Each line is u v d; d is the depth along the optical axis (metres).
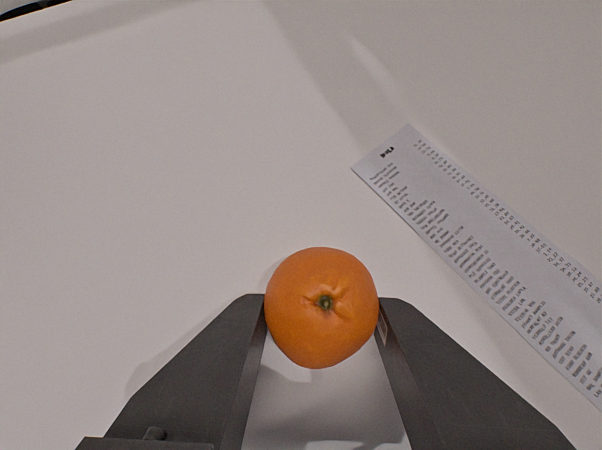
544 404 0.126
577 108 0.187
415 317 0.109
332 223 0.162
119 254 0.160
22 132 0.196
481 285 0.146
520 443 0.063
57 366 0.139
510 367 0.132
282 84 0.204
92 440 0.060
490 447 0.062
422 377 0.081
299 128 0.189
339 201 0.167
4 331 0.146
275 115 0.194
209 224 0.165
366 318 0.101
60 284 0.155
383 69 0.206
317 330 0.096
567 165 0.171
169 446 0.058
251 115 0.195
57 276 0.156
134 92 0.207
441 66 0.205
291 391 0.132
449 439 0.064
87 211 0.171
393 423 0.125
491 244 0.154
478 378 0.080
